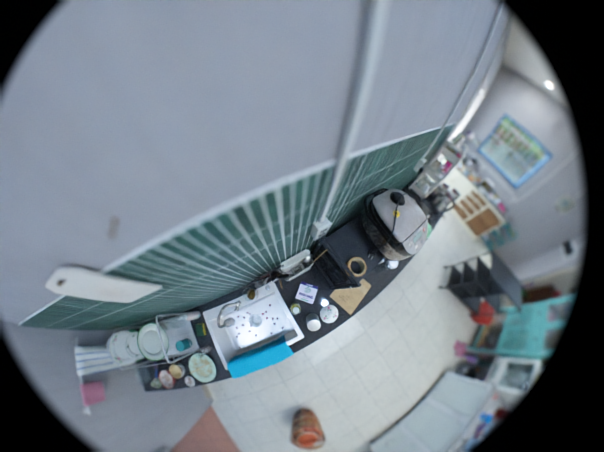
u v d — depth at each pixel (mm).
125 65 52
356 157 350
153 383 427
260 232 413
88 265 155
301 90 160
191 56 79
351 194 553
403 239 473
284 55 114
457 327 945
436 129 536
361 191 596
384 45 124
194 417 491
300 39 102
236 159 204
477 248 1517
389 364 972
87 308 221
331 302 869
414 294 1414
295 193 344
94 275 159
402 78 192
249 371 615
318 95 176
